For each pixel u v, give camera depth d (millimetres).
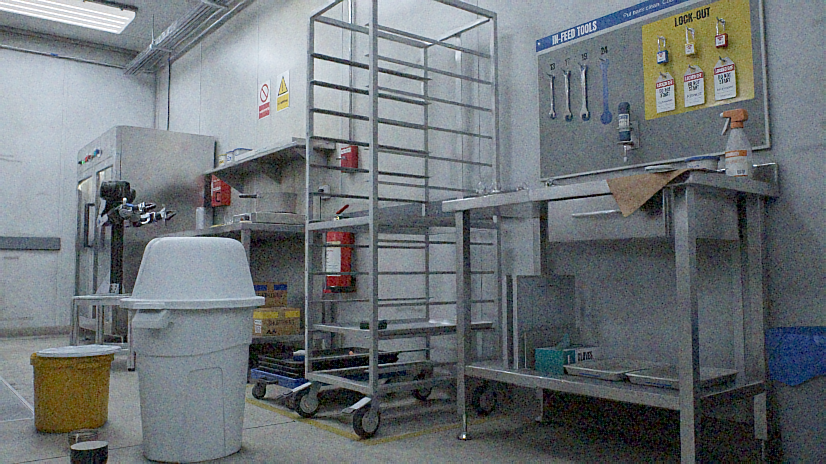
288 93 4699
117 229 4385
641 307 2437
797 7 2043
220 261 2197
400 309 3580
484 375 2343
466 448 2288
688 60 2310
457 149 3144
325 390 3454
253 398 3234
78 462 1960
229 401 2199
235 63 5472
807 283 1992
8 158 6228
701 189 1858
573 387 2039
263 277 4898
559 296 2485
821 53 1984
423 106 3332
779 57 2082
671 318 2341
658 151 2390
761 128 2104
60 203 6489
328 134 4247
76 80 6647
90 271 5666
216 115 5749
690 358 1742
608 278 2555
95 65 6770
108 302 4162
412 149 3218
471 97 3206
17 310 6200
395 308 3615
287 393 2750
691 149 2290
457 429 2570
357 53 4018
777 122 2080
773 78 2095
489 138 2927
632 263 2475
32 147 6363
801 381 1623
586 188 1987
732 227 2036
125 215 4165
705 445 2210
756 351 2027
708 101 2247
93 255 5604
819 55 1989
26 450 2255
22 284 6240
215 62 5822
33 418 2765
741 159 2022
